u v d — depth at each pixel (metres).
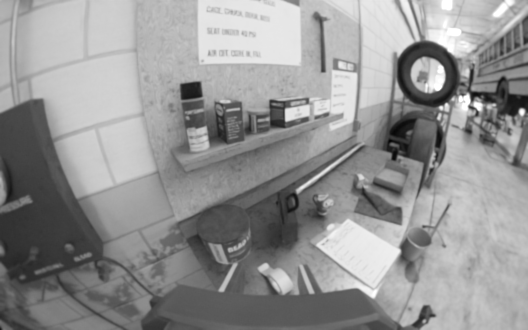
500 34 2.018
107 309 0.389
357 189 0.958
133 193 0.485
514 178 1.786
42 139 0.203
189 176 0.607
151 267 0.565
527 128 1.883
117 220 0.449
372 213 0.761
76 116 0.306
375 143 2.321
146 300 0.551
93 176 0.375
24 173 0.156
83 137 0.335
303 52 0.839
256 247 0.628
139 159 0.483
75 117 0.305
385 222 0.695
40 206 0.194
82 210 0.343
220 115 0.554
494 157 2.847
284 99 0.706
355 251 0.574
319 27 0.871
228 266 0.540
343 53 1.108
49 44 0.179
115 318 0.412
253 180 0.838
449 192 2.005
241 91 0.667
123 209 0.463
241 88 0.663
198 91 0.447
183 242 0.666
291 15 0.713
